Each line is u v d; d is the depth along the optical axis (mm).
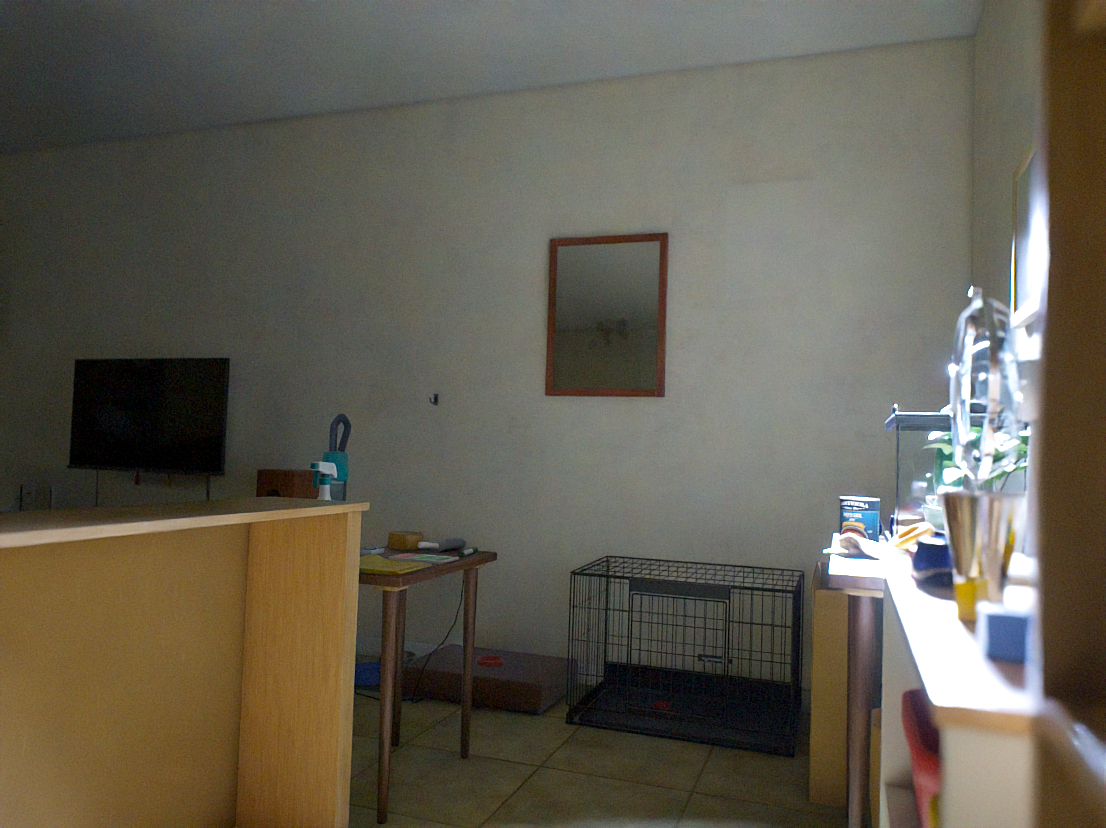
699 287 3291
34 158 4549
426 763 2459
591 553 3387
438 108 3722
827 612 2282
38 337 4475
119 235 4316
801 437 3135
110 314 4311
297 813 1918
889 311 3052
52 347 4437
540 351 3503
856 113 3124
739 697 3131
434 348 3671
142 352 4227
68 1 2981
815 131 3171
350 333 3819
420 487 3662
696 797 2279
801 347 3150
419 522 3655
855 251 3102
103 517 1400
